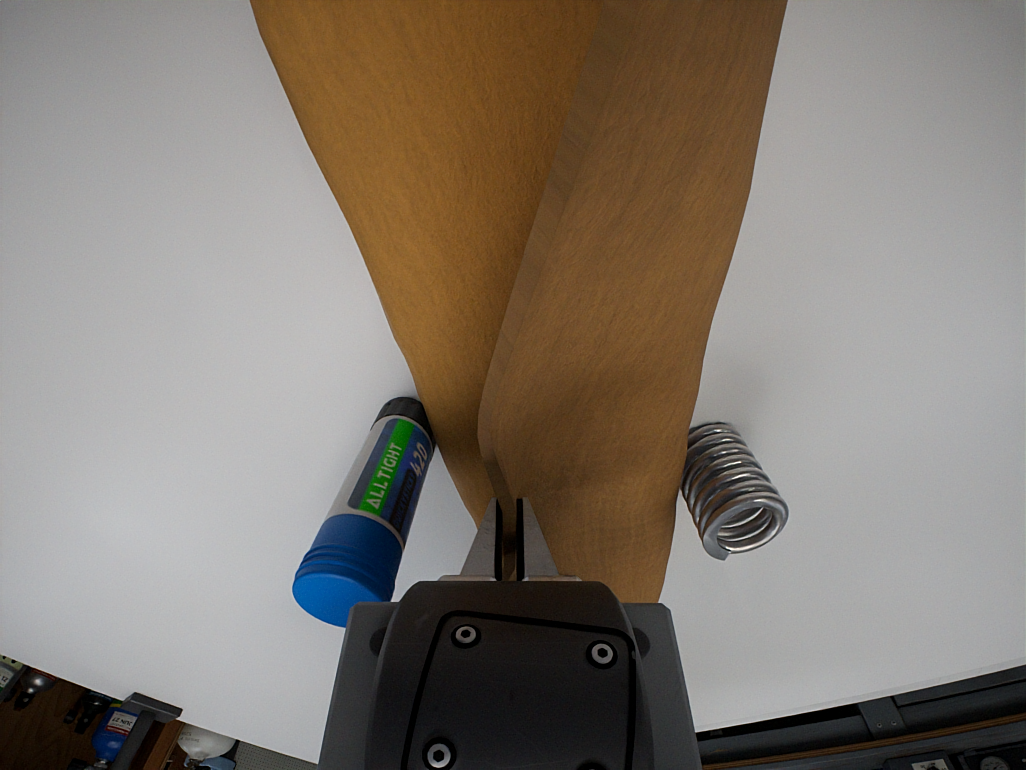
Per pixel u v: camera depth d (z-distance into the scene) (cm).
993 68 6.8
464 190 8.3
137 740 43.3
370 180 8.0
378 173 7.9
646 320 7.5
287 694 40.2
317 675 35.8
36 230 9.9
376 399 14.8
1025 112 7.2
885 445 14.9
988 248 9.3
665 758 5.7
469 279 9.8
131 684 41.4
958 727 87.4
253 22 7.0
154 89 7.7
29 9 6.7
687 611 25.0
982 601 22.5
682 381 9.7
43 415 15.2
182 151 8.8
